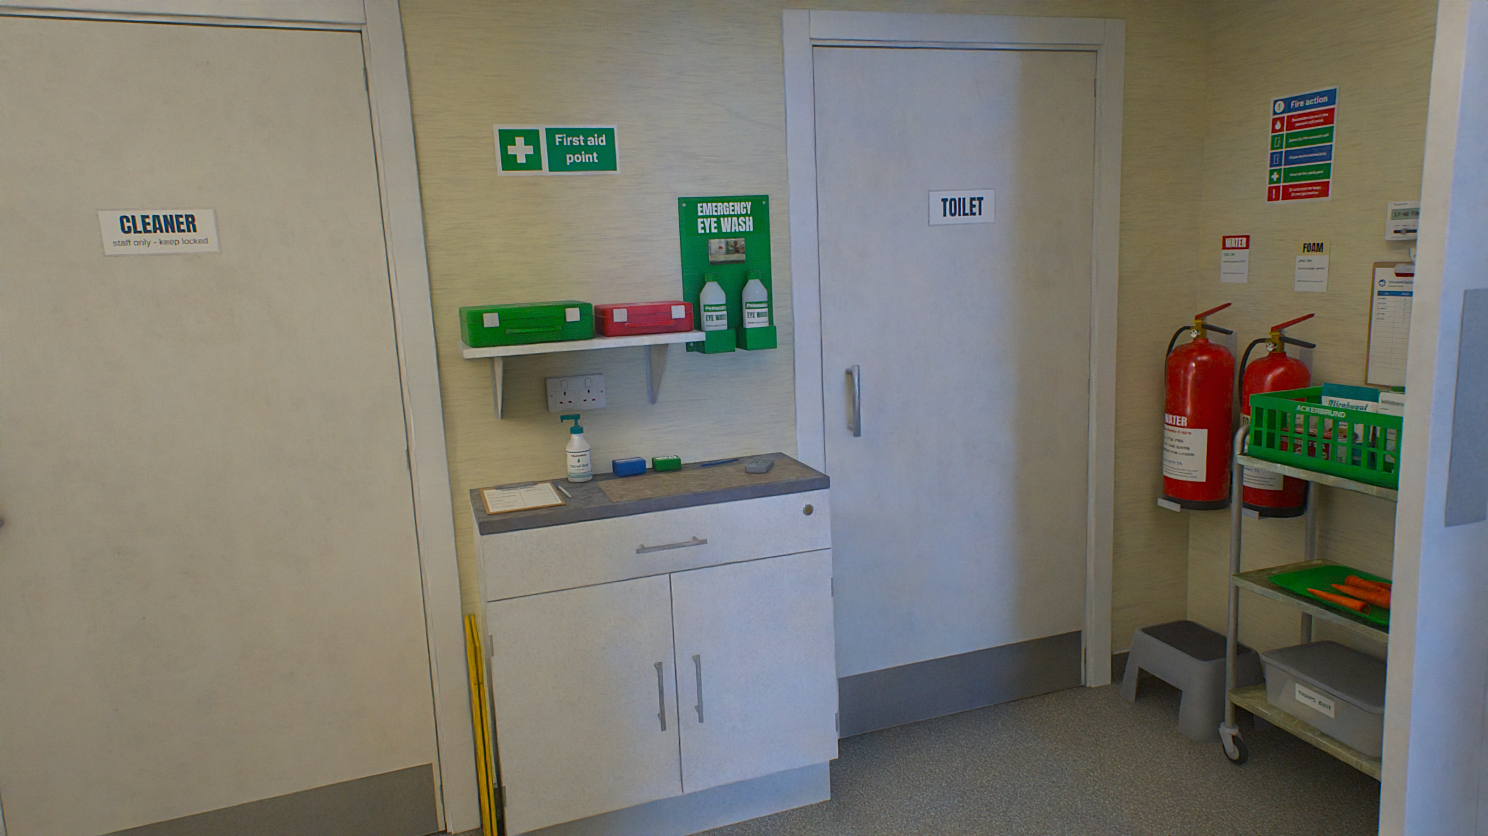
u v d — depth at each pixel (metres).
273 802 2.370
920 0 2.622
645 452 2.551
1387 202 2.477
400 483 2.358
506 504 2.228
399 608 2.401
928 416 2.821
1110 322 2.965
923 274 2.747
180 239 2.130
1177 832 2.396
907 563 2.870
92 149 2.059
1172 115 2.946
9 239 2.036
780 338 2.631
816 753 2.476
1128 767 2.686
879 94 2.623
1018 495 2.966
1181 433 2.922
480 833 2.513
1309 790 2.556
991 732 2.897
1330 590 2.486
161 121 2.091
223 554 2.253
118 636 2.208
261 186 2.169
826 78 2.567
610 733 2.280
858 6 2.567
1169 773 2.651
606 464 2.521
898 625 2.891
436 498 2.375
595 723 2.264
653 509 2.234
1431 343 1.489
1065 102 2.818
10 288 2.048
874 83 2.613
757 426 2.647
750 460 2.589
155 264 2.125
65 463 2.125
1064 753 2.768
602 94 2.382
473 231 2.328
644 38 2.396
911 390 2.789
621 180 2.427
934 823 2.464
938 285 2.768
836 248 2.647
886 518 2.824
